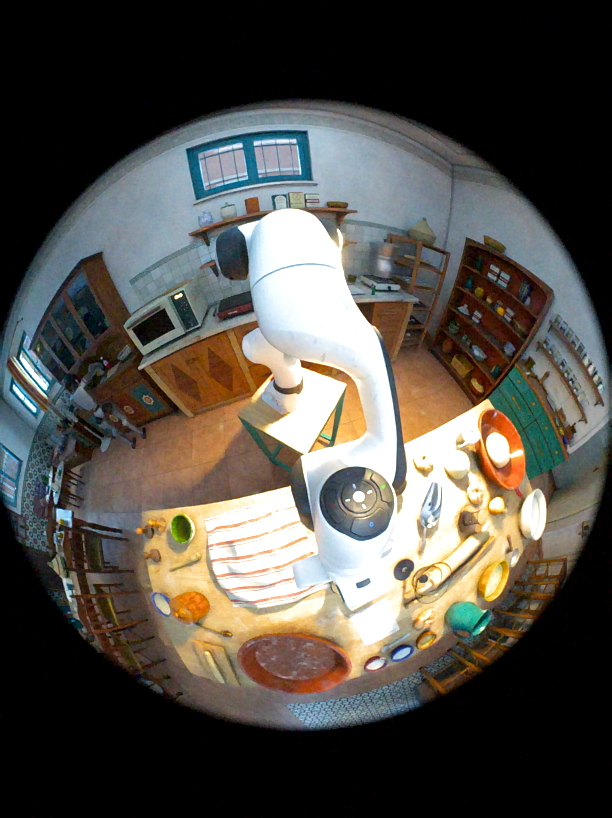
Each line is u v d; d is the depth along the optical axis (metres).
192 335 1.091
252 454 1.502
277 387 0.685
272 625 0.281
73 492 1.137
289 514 0.477
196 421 1.743
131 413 1.528
